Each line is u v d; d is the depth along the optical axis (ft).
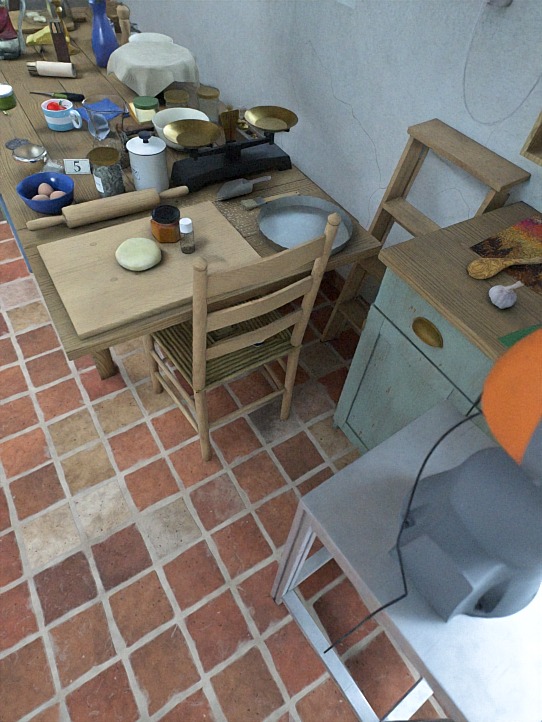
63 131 5.232
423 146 4.843
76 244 3.871
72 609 4.401
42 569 4.610
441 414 3.090
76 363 6.265
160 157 4.303
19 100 5.648
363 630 4.452
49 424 5.650
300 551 3.118
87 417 5.741
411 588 2.380
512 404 1.642
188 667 4.171
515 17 3.832
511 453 1.723
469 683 2.137
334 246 4.201
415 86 4.896
